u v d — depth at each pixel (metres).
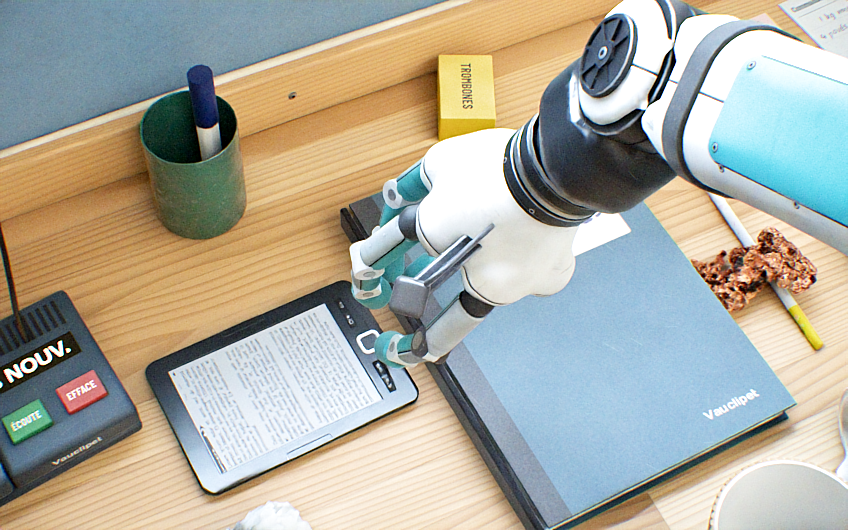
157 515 0.888
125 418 0.891
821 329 0.982
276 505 0.858
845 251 0.464
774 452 0.924
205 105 0.940
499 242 0.687
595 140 0.610
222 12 0.975
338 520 0.889
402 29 1.061
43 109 0.970
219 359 0.949
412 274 0.815
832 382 0.956
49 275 0.994
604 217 1.007
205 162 0.938
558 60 1.127
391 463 0.914
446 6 1.074
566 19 1.139
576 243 0.993
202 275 0.997
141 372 0.949
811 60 0.497
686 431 0.907
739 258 0.989
